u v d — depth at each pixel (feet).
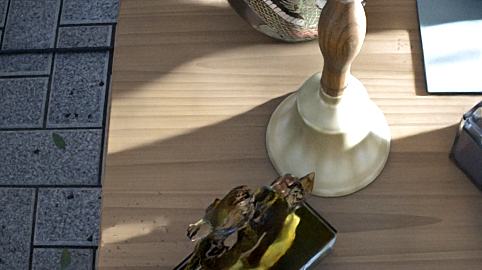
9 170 4.732
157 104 1.926
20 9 5.218
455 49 1.995
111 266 1.759
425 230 1.807
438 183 1.855
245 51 1.991
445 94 1.952
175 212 1.814
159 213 1.813
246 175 1.855
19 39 5.119
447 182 1.857
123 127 1.900
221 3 2.050
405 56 1.995
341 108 1.706
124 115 1.913
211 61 1.978
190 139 1.890
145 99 1.931
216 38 2.006
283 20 1.747
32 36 5.129
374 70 1.976
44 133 4.838
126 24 2.020
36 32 5.142
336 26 1.462
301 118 1.732
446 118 1.925
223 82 1.954
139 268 1.758
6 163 4.751
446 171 1.868
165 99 1.932
